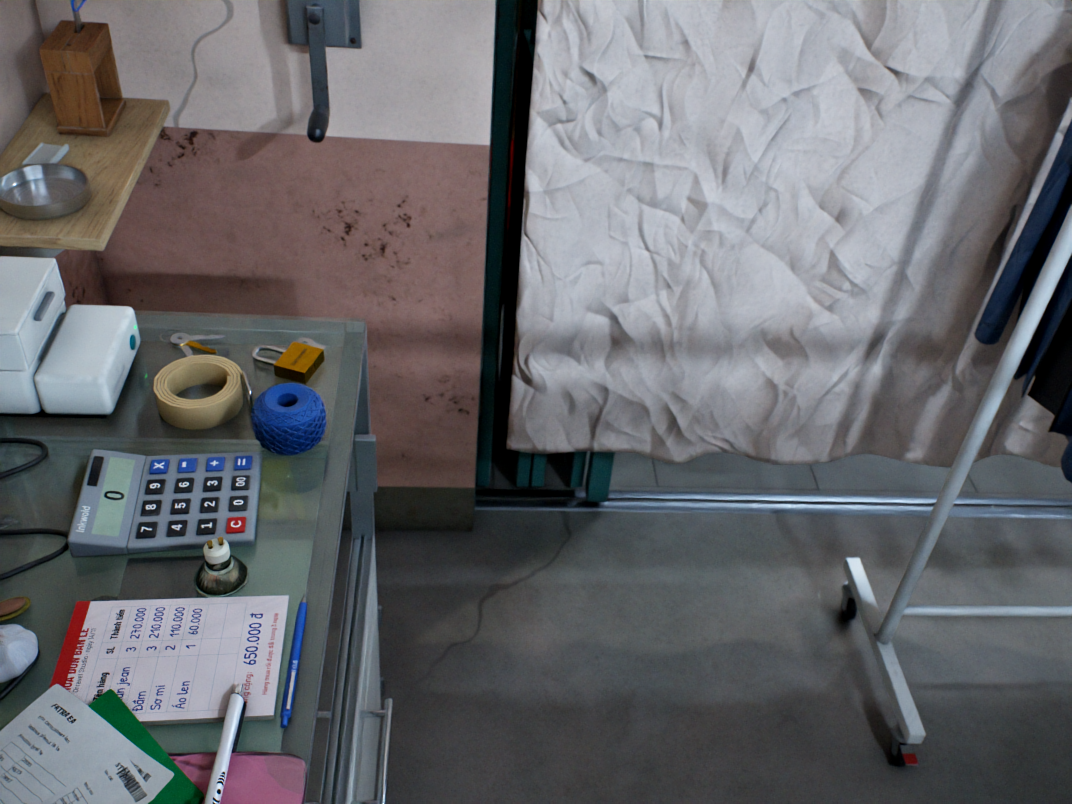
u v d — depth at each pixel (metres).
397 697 2.039
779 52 1.619
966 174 1.823
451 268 1.920
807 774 1.990
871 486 2.606
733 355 2.031
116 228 1.828
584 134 1.695
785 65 1.641
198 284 1.910
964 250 1.912
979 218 1.869
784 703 2.104
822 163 1.780
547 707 2.049
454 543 2.347
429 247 1.889
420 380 2.085
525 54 2.126
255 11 1.606
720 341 1.981
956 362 2.054
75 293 1.759
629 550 2.375
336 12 1.541
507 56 1.798
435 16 1.626
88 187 1.389
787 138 1.745
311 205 1.821
